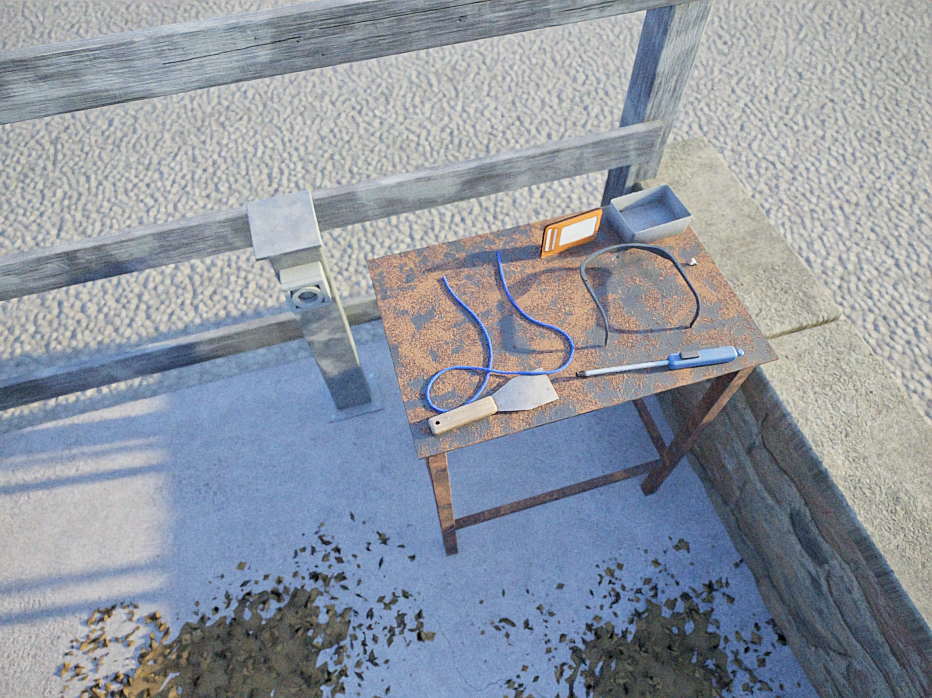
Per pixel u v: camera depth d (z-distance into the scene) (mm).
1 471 1592
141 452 1616
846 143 2275
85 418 1674
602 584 1417
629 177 1430
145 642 1362
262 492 1551
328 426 1651
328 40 930
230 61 914
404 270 1043
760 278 1284
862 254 1973
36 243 2050
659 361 920
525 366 934
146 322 1861
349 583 1426
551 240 1020
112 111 2443
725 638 1347
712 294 1006
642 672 1310
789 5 2814
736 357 938
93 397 1719
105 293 1926
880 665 1071
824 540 1138
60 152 2308
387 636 1362
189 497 1546
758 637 1349
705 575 1425
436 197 1270
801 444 1088
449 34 979
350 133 2347
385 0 905
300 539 1484
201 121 2400
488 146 2293
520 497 1534
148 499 1544
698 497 1528
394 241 2033
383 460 1594
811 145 2272
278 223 1065
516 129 2346
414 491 1547
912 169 2192
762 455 1257
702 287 1014
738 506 1405
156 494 1551
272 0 2901
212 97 2485
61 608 1404
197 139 2339
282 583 1428
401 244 2025
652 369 928
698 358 915
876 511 1008
